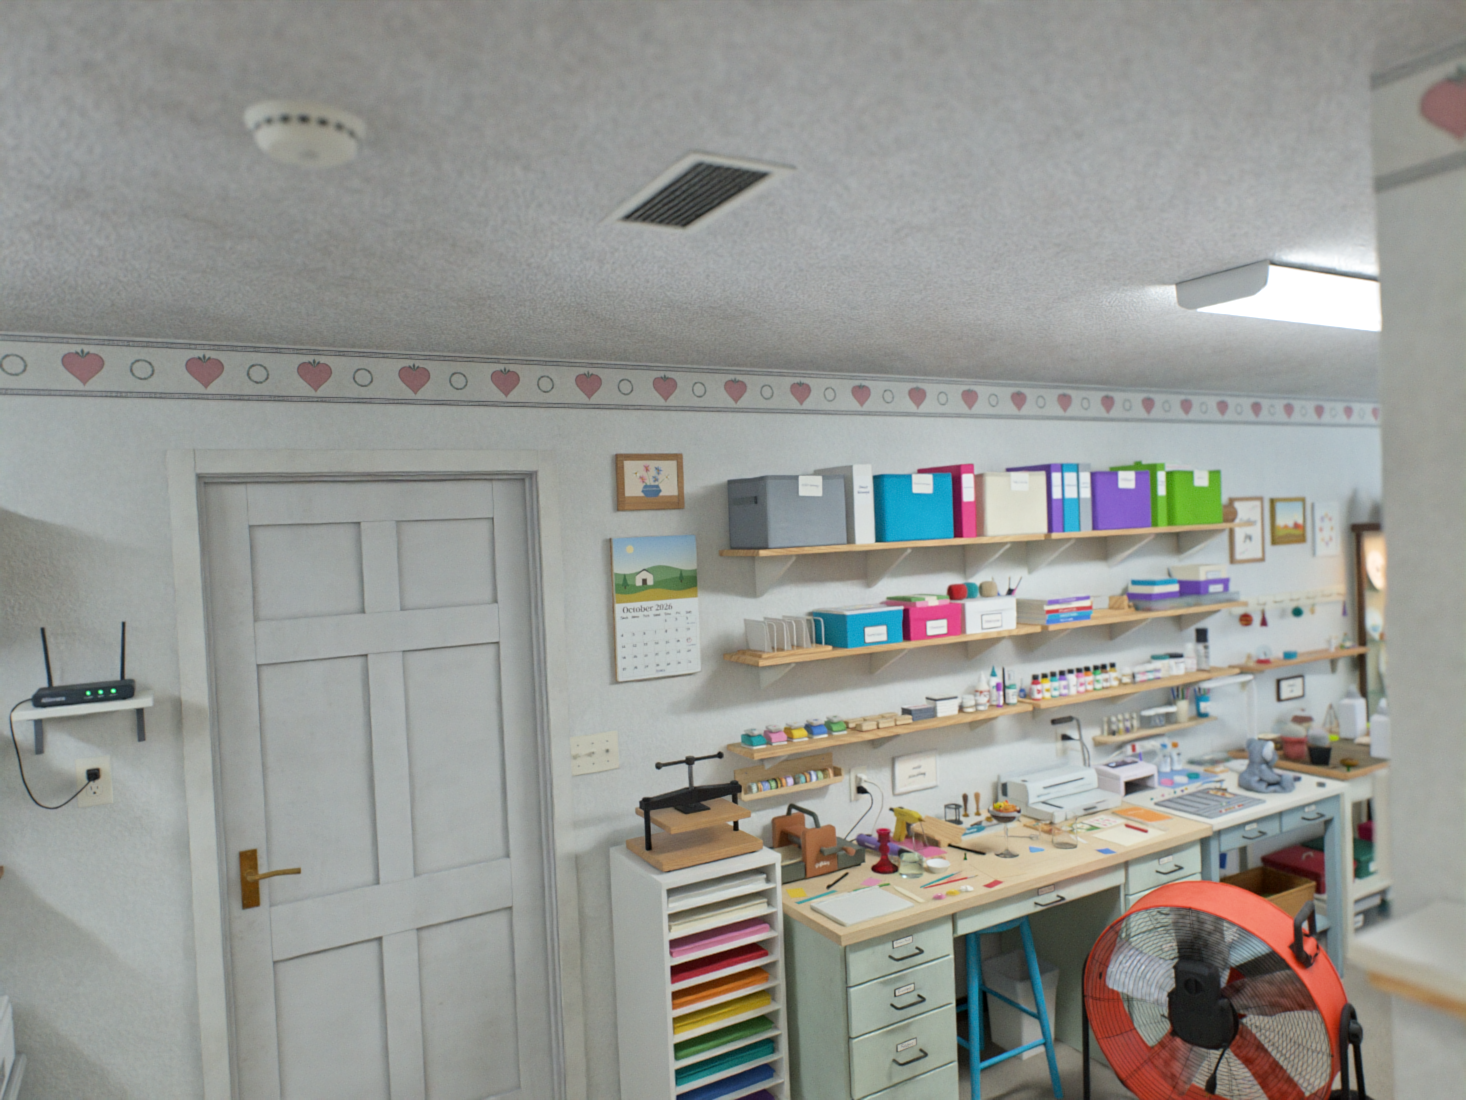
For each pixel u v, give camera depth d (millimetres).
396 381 2647
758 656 3013
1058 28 1041
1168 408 4218
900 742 3503
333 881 2640
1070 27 1040
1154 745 4081
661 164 1380
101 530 2319
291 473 2521
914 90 1176
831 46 1059
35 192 1386
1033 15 1011
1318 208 1717
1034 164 1442
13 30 957
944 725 3381
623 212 1562
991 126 1295
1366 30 1074
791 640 3184
